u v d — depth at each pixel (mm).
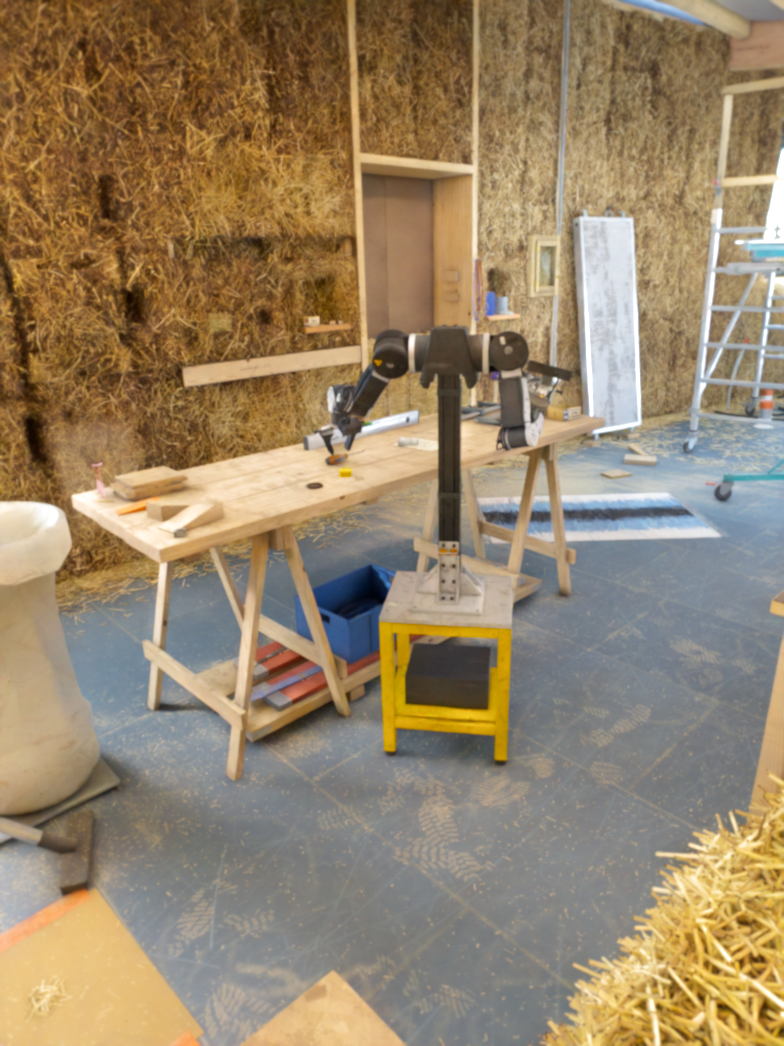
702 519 3972
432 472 2268
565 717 2279
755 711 2273
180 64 3122
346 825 1861
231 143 3386
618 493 4458
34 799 1844
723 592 3096
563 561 3027
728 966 588
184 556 1722
